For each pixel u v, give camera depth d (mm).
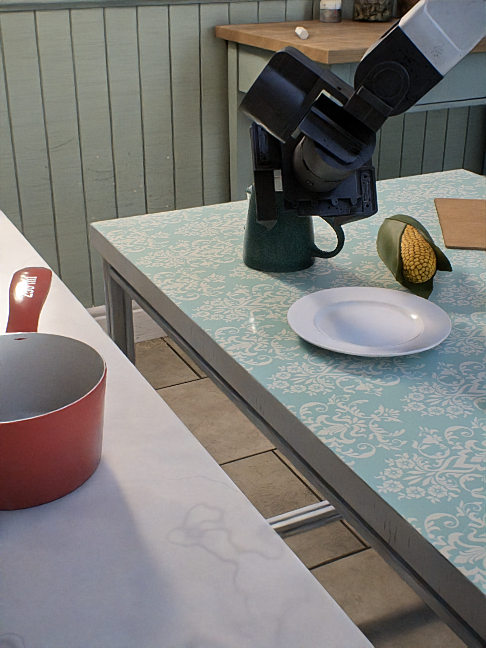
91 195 2380
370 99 709
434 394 729
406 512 582
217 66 2409
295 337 830
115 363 532
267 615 337
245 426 2177
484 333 838
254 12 2400
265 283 955
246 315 876
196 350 874
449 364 779
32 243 2354
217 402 2287
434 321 836
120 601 344
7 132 2210
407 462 636
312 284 953
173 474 424
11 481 386
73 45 2206
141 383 508
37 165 2279
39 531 384
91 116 2296
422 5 689
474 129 2930
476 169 3003
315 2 2475
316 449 674
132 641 325
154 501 404
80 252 2429
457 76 2115
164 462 433
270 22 2433
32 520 391
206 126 2463
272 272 985
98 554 370
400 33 694
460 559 539
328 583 1658
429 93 2095
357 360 786
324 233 1111
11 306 477
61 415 381
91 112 2292
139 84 2326
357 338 816
